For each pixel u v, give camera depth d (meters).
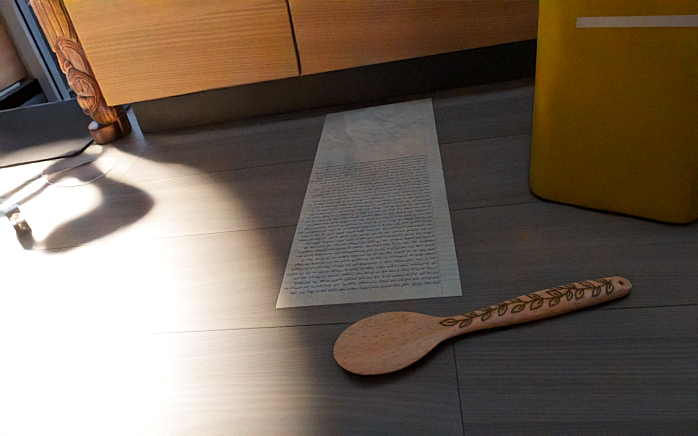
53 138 0.961
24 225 0.668
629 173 0.441
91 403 0.409
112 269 0.563
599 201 0.472
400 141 0.681
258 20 0.715
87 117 1.031
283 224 0.570
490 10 0.674
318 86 0.815
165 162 0.779
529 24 0.679
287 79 0.814
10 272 0.601
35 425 0.401
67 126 1.005
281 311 0.454
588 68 0.413
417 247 0.489
